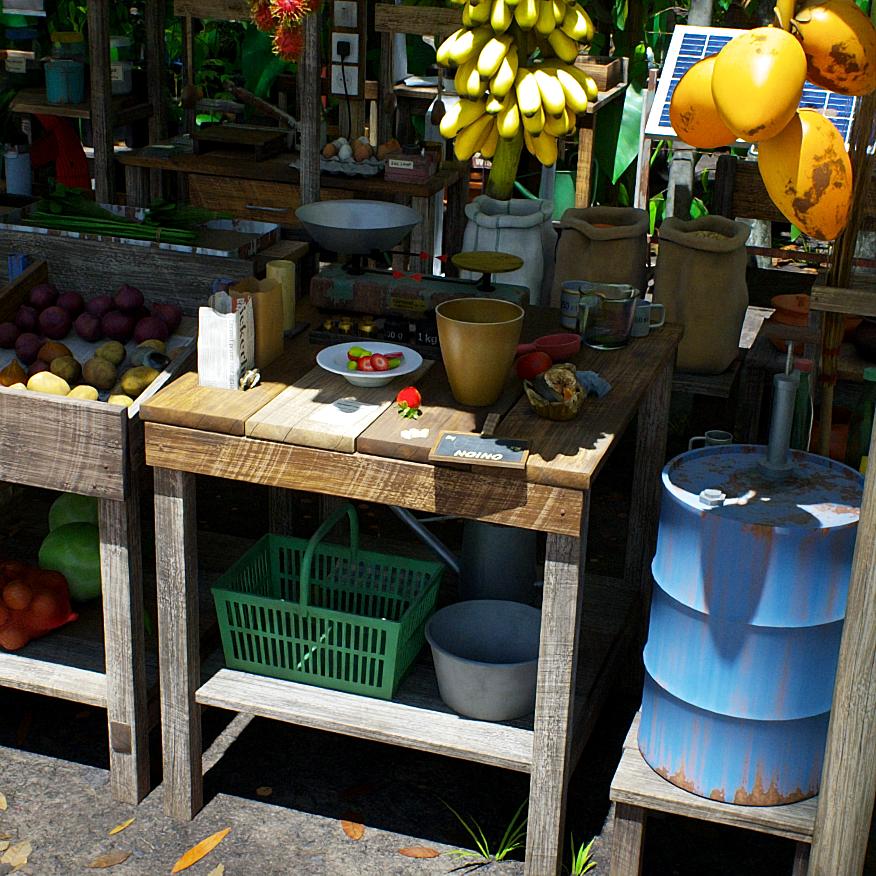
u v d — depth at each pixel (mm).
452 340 2588
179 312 3035
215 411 2581
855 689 2278
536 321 3117
